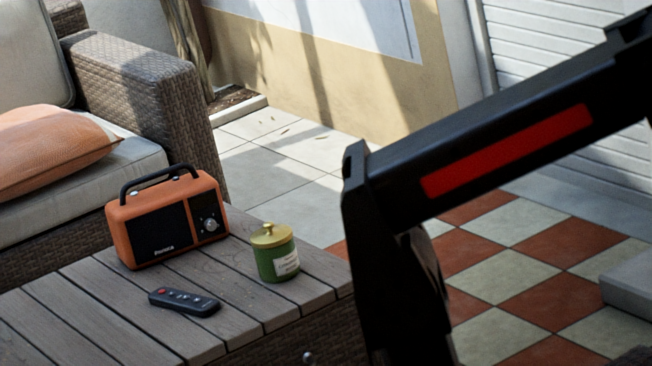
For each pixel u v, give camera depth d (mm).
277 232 3001
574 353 3335
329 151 4718
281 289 2971
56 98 4318
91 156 3837
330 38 4708
